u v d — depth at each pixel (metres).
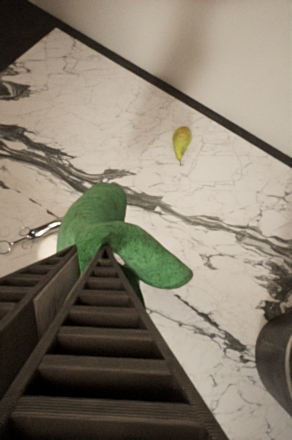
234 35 0.538
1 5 0.763
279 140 0.703
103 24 0.702
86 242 0.094
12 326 0.052
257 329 0.560
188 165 0.670
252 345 0.547
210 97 0.711
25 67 0.699
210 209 0.638
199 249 0.600
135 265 0.123
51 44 0.738
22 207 0.574
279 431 0.502
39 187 0.594
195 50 0.616
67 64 0.722
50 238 0.560
